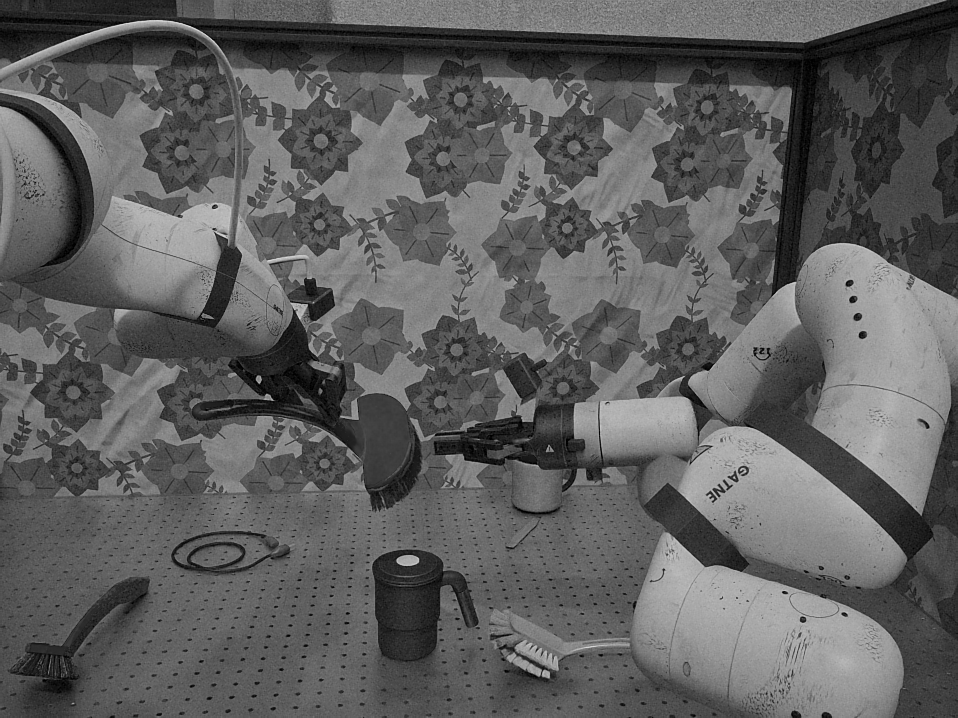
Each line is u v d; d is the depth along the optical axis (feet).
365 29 4.467
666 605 1.857
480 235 4.880
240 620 3.675
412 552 3.502
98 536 4.469
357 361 4.968
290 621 3.676
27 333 4.722
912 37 3.913
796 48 4.745
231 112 4.578
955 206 3.635
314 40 4.452
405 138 4.710
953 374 2.141
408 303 4.923
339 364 2.844
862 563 1.770
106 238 1.808
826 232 4.697
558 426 3.009
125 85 4.488
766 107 4.897
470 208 4.839
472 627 3.536
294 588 3.963
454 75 4.663
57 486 4.937
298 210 4.734
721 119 4.884
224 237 2.083
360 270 4.849
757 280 5.131
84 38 1.474
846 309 2.001
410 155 4.734
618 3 5.883
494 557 4.325
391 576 3.320
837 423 1.895
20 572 4.061
